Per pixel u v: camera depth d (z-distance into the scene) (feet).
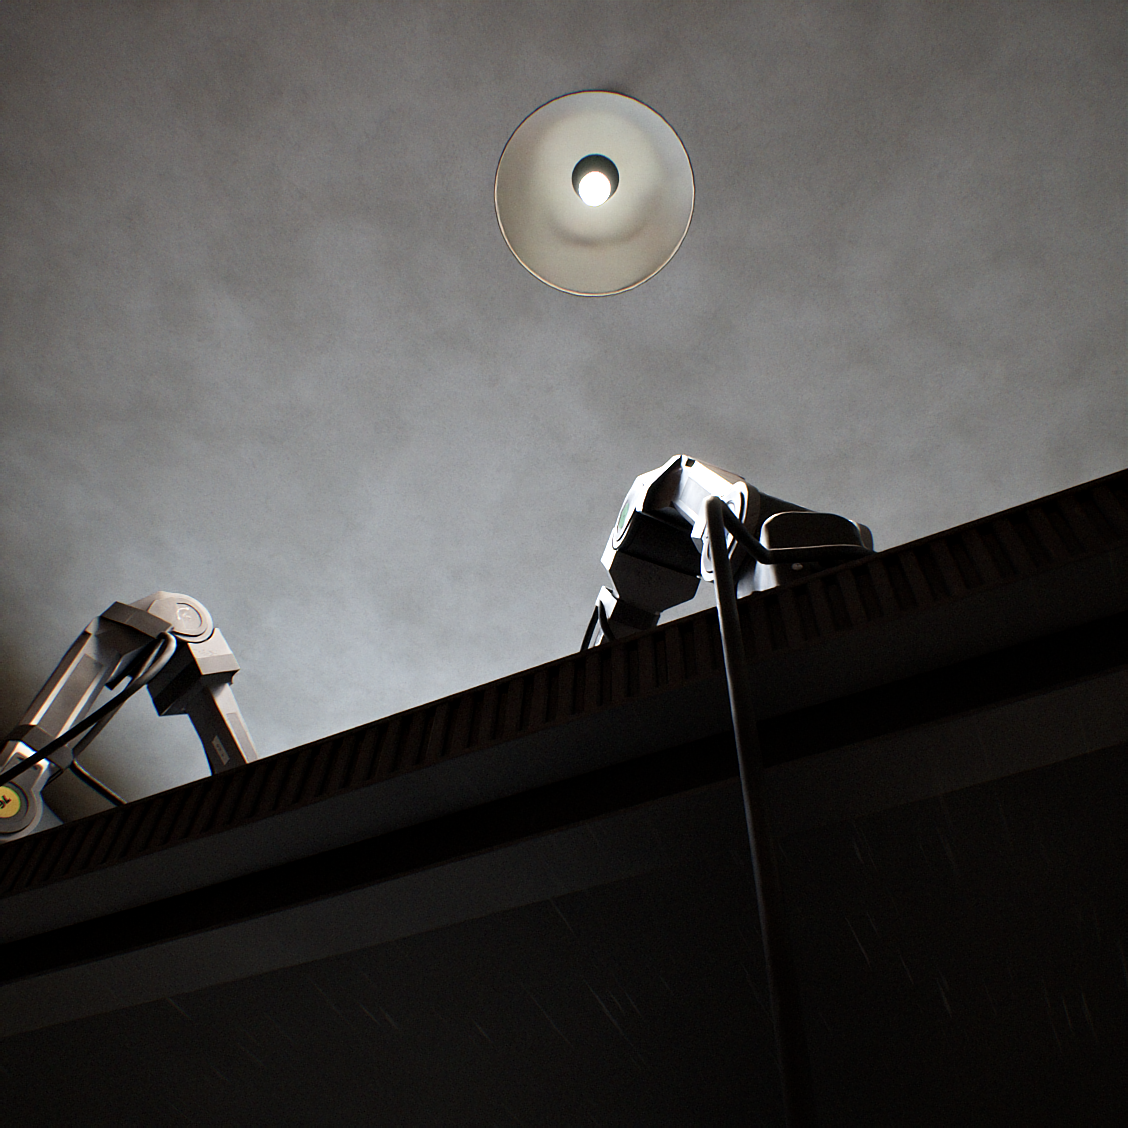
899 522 9.094
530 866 1.474
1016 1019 1.852
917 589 1.297
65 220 7.921
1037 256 7.751
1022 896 1.662
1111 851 1.596
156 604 3.293
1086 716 1.274
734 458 8.813
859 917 1.706
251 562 9.644
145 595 9.915
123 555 9.665
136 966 1.656
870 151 7.395
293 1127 2.179
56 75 7.329
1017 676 1.290
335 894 1.531
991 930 1.712
